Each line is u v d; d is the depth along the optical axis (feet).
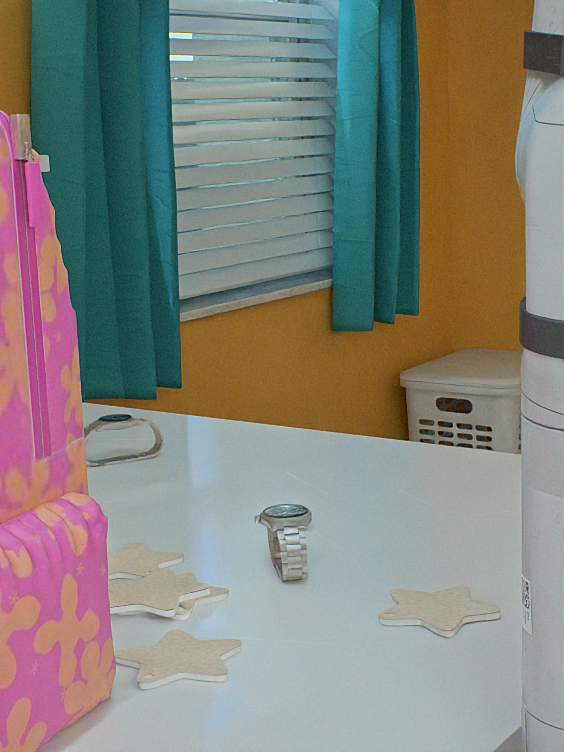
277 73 9.667
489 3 11.246
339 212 10.008
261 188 9.688
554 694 1.972
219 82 9.250
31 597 2.171
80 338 7.528
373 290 10.089
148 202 8.077
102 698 2.415
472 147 11.582
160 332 8.237
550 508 1.923
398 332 11.214
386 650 2.663
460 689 2.470
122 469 4.143
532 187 1.811
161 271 8.142
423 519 3.509
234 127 9.389
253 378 9.523
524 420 1.971
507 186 11.461
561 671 1.954
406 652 2.649
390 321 10.423
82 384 7.589
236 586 3.064
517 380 10.311
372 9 9.669
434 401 10.640
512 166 11.400
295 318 9.909
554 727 1.982
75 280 7.464
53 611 2.229
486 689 2.465
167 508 3.705
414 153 10.483
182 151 8.937
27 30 7.451
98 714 2.428
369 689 2.486
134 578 3.124
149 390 7.960
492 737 2.275
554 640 1.955
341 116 9.876
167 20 7.749
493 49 11.302
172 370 8.255
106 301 7.895
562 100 1.778
